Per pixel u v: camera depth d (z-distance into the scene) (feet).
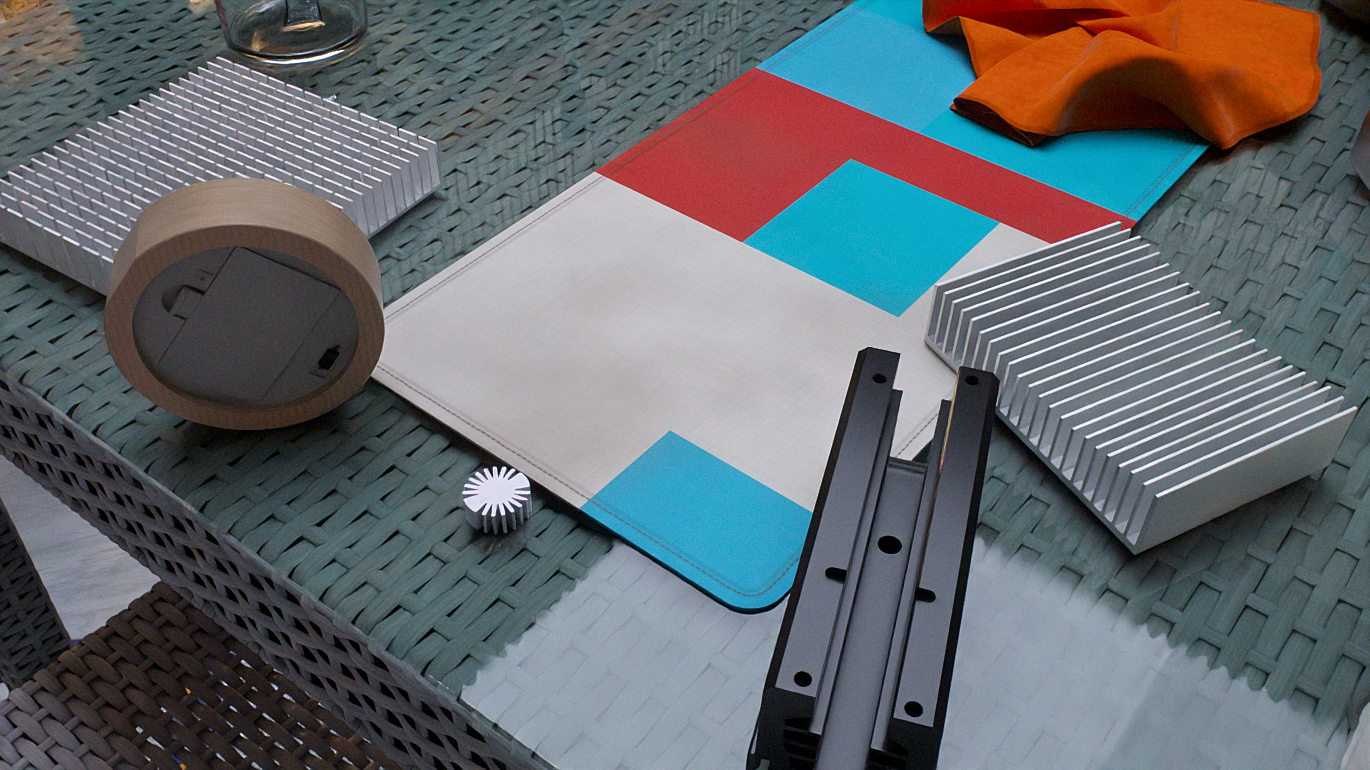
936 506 1.401
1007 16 2.577
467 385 1.815
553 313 1.929
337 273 1.613
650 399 1.799
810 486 1.685
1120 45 2.232
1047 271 1.850
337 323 1.679
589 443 1.737
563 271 2.002
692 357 1.863
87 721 2.589
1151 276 1.869
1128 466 1.594
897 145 2.266
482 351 1.867
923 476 1.667
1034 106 2.273
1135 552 1.610
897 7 2.631
